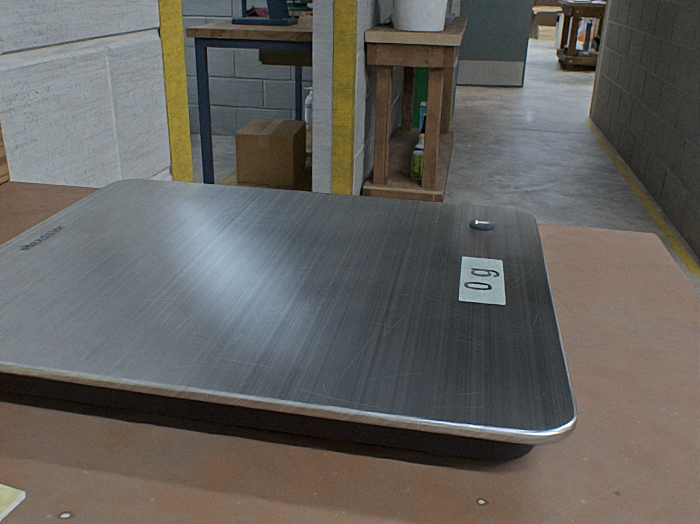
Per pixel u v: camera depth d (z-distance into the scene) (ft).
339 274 1.223
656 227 10.591
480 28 22.866
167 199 1.601
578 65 30.578
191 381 0.895
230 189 1.683
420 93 14.672
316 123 8.392
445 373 0.926
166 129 3.246
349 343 0.996
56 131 2.369
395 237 1.400
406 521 0.802
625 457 0.916
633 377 1.102
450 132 12.900
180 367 0.926
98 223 1.441
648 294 1.397
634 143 13.690
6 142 2.111
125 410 0.992
